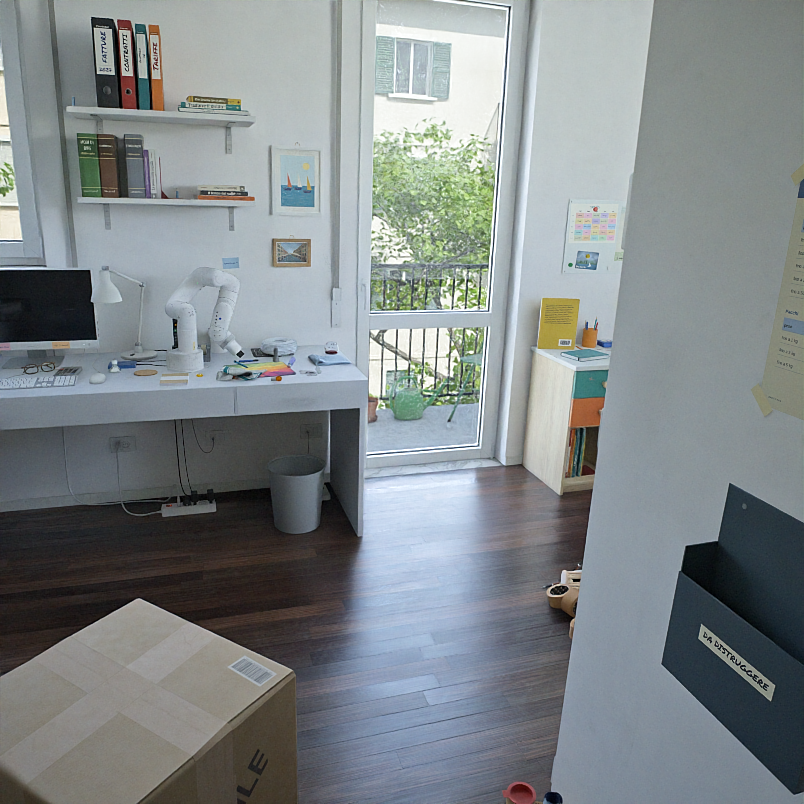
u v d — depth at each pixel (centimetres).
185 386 266.9
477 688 218.7
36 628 238.8
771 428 86.6
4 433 312.6
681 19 96.8
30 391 253.4
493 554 301.7
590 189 366.1
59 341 290.1
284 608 257.1
